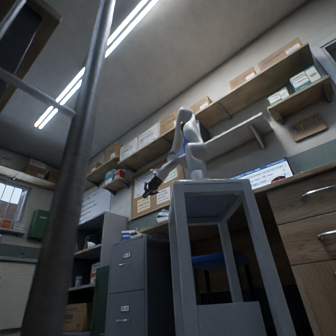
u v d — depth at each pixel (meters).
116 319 1.481
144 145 2.674
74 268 2.738
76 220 0.165
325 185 0.917
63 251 0.148
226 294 1.650
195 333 0.581
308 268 0.852
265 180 1.619
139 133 3.354
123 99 3.050
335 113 1.616
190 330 0.584
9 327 2.526
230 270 1.001
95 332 1.820
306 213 0.925
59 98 2.855
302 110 1.789
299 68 1.853
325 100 1.698
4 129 3.400
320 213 0.893
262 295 1.494
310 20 2.063
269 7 2.194
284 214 0.980
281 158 1.611
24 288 2.773
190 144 1.123
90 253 2.626
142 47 2.458
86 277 2.809
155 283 1.476
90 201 3.572
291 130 1.771
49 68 2.602
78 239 2.924
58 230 0.153
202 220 1.124
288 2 2.167
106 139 3.739
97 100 0.238
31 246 3.509
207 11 2.193
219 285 1.548
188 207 1.019
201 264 1.200
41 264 0.141
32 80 2.722
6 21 0.195
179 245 0.700
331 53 1.895
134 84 2.857
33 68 2.590
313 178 0.956
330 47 1.861
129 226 2.691
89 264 2.906
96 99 0.236
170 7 2.144
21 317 2.642
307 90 1.646
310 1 2.146
